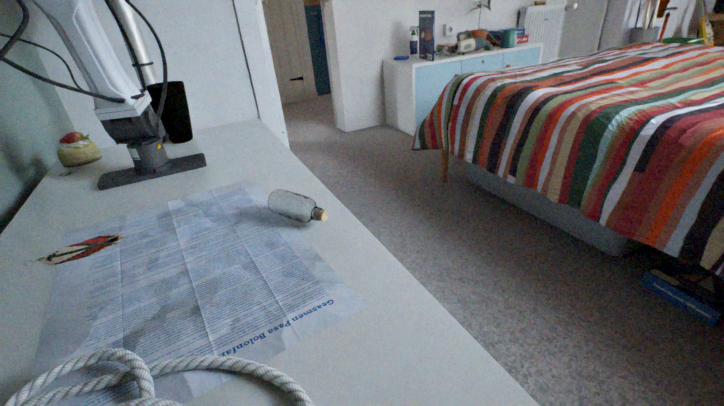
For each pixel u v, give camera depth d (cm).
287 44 344.3
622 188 98.3
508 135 131.2
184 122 88.9
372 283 40.7
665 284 106.8
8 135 79.4
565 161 112.8
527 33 300.8
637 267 120.9
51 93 112.7
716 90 111.9
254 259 46.2
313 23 357.6
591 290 113.4
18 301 42.4
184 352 34.2
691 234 86.5
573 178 111.0
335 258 45.2
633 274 118.2
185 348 34.6
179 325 37.2
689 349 93.0
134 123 65.1
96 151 84.3
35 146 90.5
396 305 37.5
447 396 28.6
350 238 48.8
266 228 52.5
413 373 30.5
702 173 83.6
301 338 34.6
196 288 42.1
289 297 39.6
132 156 70.4
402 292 39.1
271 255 46.7
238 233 51.9
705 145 84.3
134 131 66.1
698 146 85.2
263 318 37.2
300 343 34.1
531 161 124.3
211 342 35.0
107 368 33.2
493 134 136.7
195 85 135.4
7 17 98.4
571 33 408.8
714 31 431.7
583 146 107.0
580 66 158.5
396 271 42.2
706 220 83.7
